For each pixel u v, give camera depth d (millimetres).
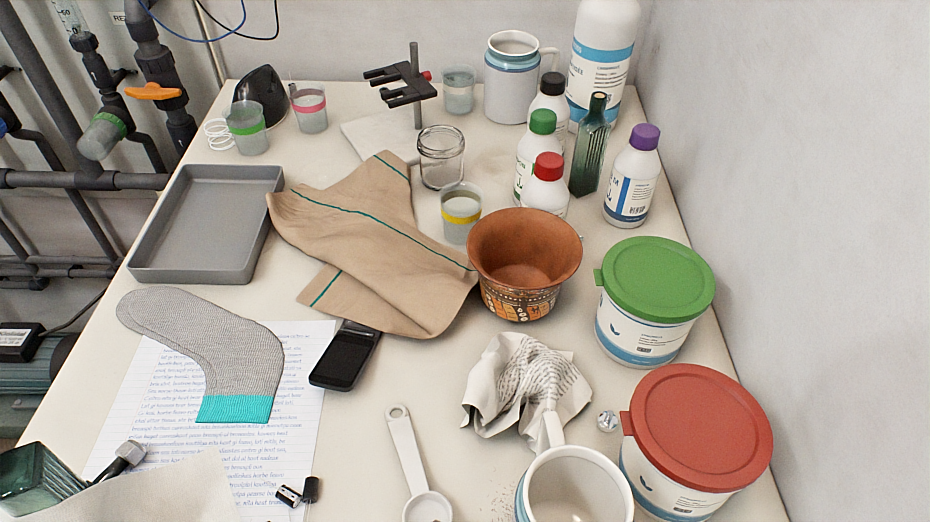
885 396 415
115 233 1354
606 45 816
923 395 381
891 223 411
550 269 695
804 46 521
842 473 460
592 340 660
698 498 473
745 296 620
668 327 575
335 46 1017
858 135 447
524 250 704
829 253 479
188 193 825
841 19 471
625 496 425
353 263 698
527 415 587
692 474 450
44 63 977
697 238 751
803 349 514
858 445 442
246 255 743
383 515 528
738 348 634
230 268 728
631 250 618
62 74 1054
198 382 619
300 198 818
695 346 655
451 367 634
